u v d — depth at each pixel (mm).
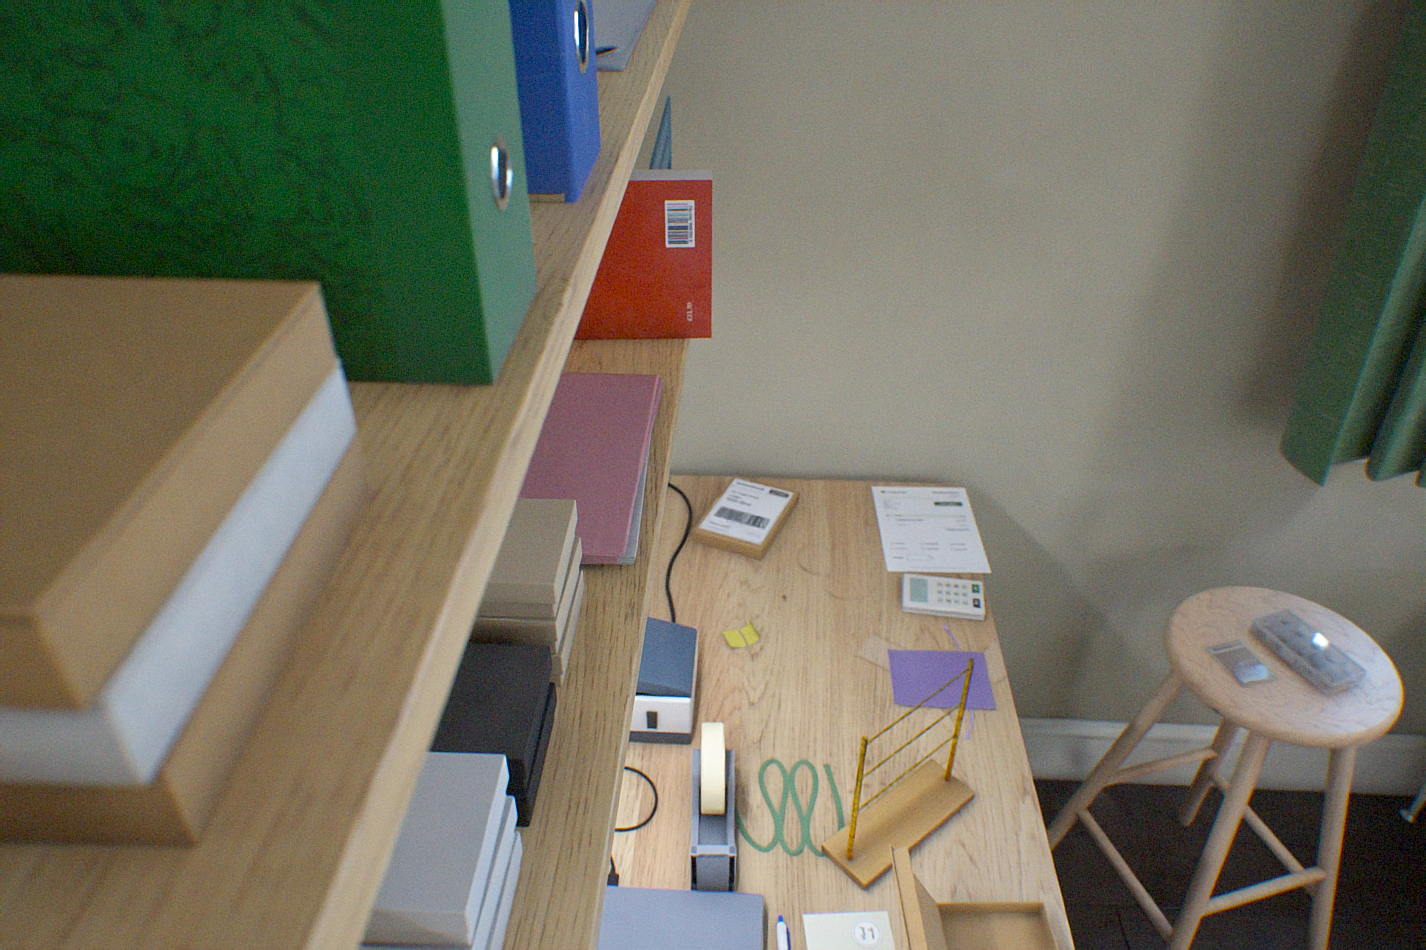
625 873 1084
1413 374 1345
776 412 1665
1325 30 1296
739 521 1546
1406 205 1232
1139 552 1784
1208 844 1515
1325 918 1663
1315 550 1759
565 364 954
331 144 279
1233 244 1462
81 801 178
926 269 1510
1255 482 1688
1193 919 1557
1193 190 1421
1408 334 1360
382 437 297
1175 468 1682
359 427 301
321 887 179
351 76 268
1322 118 1357
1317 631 1515
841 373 1617
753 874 1083
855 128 1400
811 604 1427
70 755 167
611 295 967
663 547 1530
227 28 263
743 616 1407
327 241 295
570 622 632
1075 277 1504
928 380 1615
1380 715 1380
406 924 417
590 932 494
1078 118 1375
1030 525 1765
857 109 1386
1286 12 1287
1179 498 1715
